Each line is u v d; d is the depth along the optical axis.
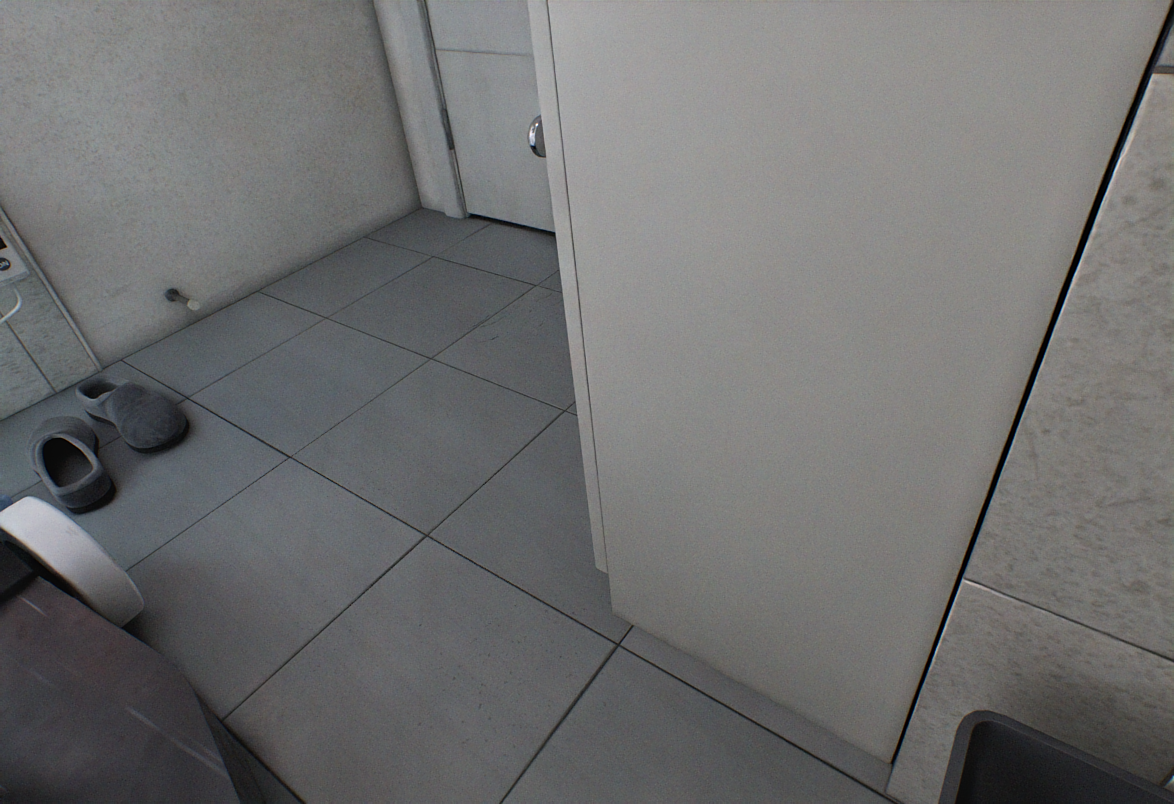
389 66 1.813
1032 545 0.449
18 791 0.602
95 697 0.665
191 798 0.582
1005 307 0.410
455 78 1.706
